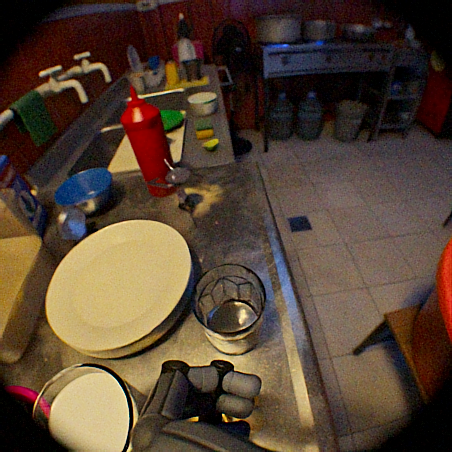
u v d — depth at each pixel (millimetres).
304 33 1852
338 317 1185
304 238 1573
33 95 605
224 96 2457
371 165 2074
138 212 534
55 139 769
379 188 1845
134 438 59
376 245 1467
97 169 578
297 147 2409
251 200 522
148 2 1754
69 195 558
